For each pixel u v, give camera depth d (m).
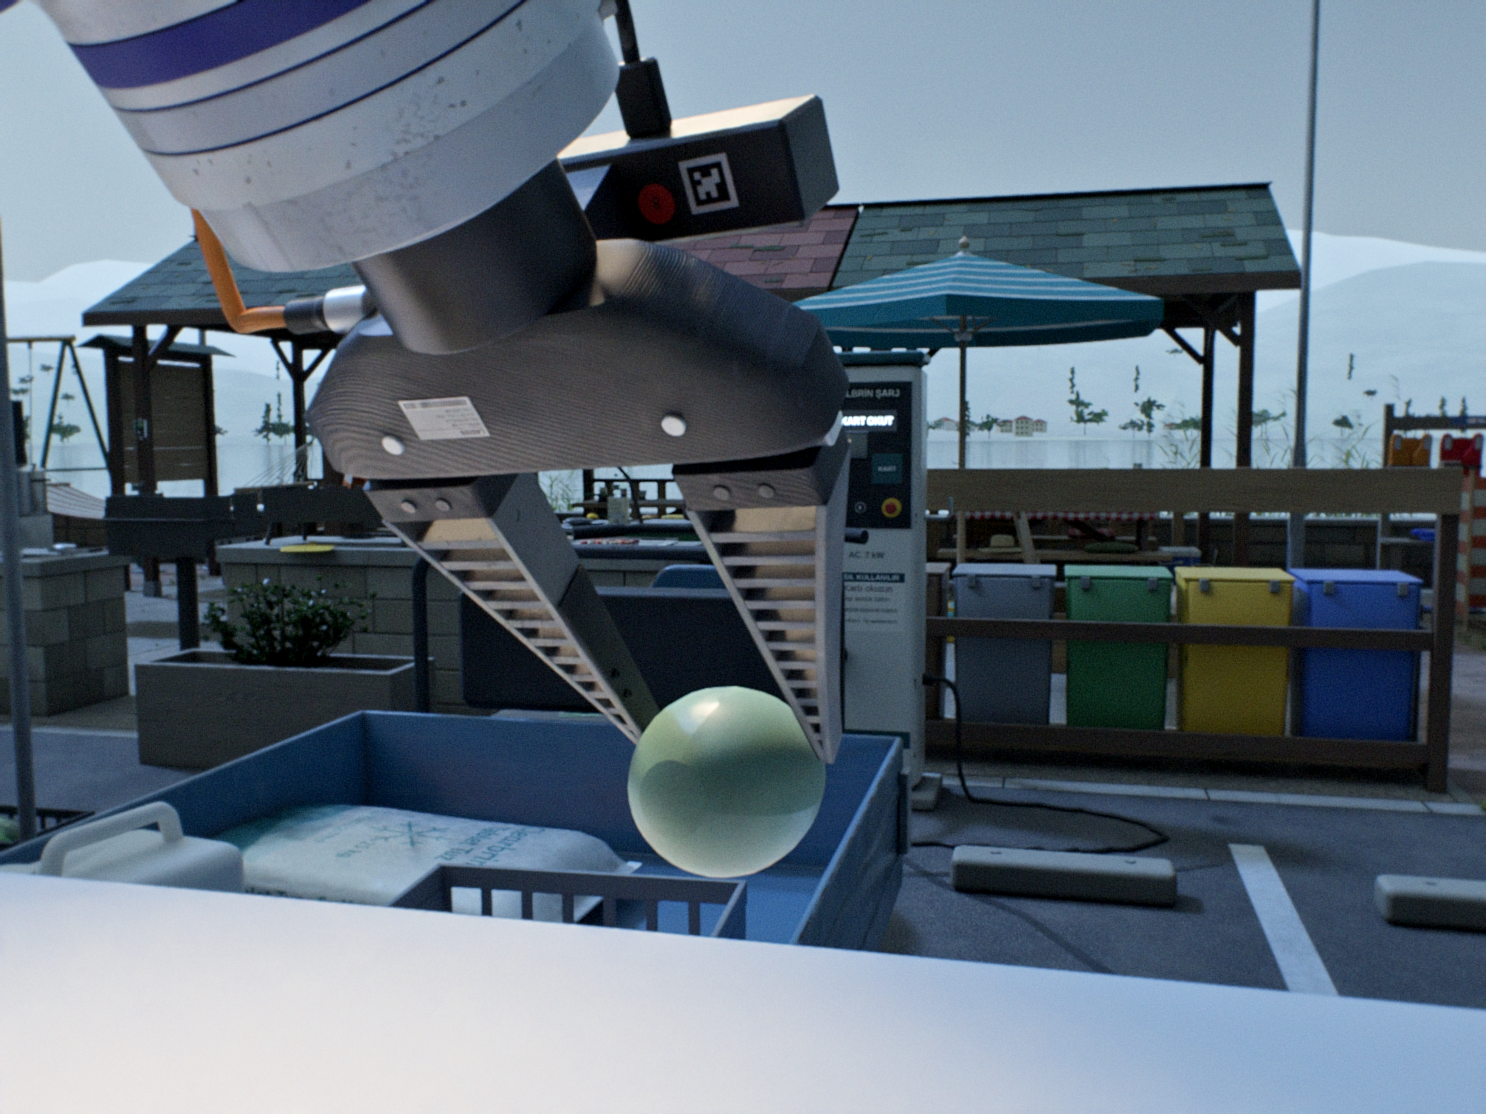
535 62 0.240
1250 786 4.623
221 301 0.340
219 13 0.214
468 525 0.370
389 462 0.341
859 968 0.817
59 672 5.975
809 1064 0.692
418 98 0.229
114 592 6.312
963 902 3.487
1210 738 4.699
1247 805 4.386
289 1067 0.693
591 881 1.592
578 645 0.391
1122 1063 0.691
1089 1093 0.660
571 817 2.370
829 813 2.252
